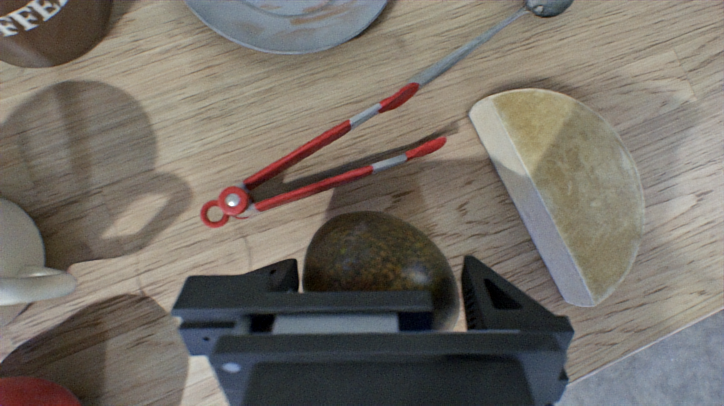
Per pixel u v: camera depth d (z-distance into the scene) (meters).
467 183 0.260
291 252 0.243
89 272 0.230
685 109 0.284
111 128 0.239
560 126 0.240
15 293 0.158
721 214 0.279
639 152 0.276
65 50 0.229
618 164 0.243
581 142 0.240
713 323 1.248
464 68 0.268
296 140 0.251
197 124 0.245
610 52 0.282
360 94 0.259
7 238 0.199
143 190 0.238
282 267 0.175
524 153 0.234
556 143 0.238
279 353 0.119
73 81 0.240
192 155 0.243
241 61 0.252
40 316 0.225
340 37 0.245
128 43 0.246
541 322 0.154
